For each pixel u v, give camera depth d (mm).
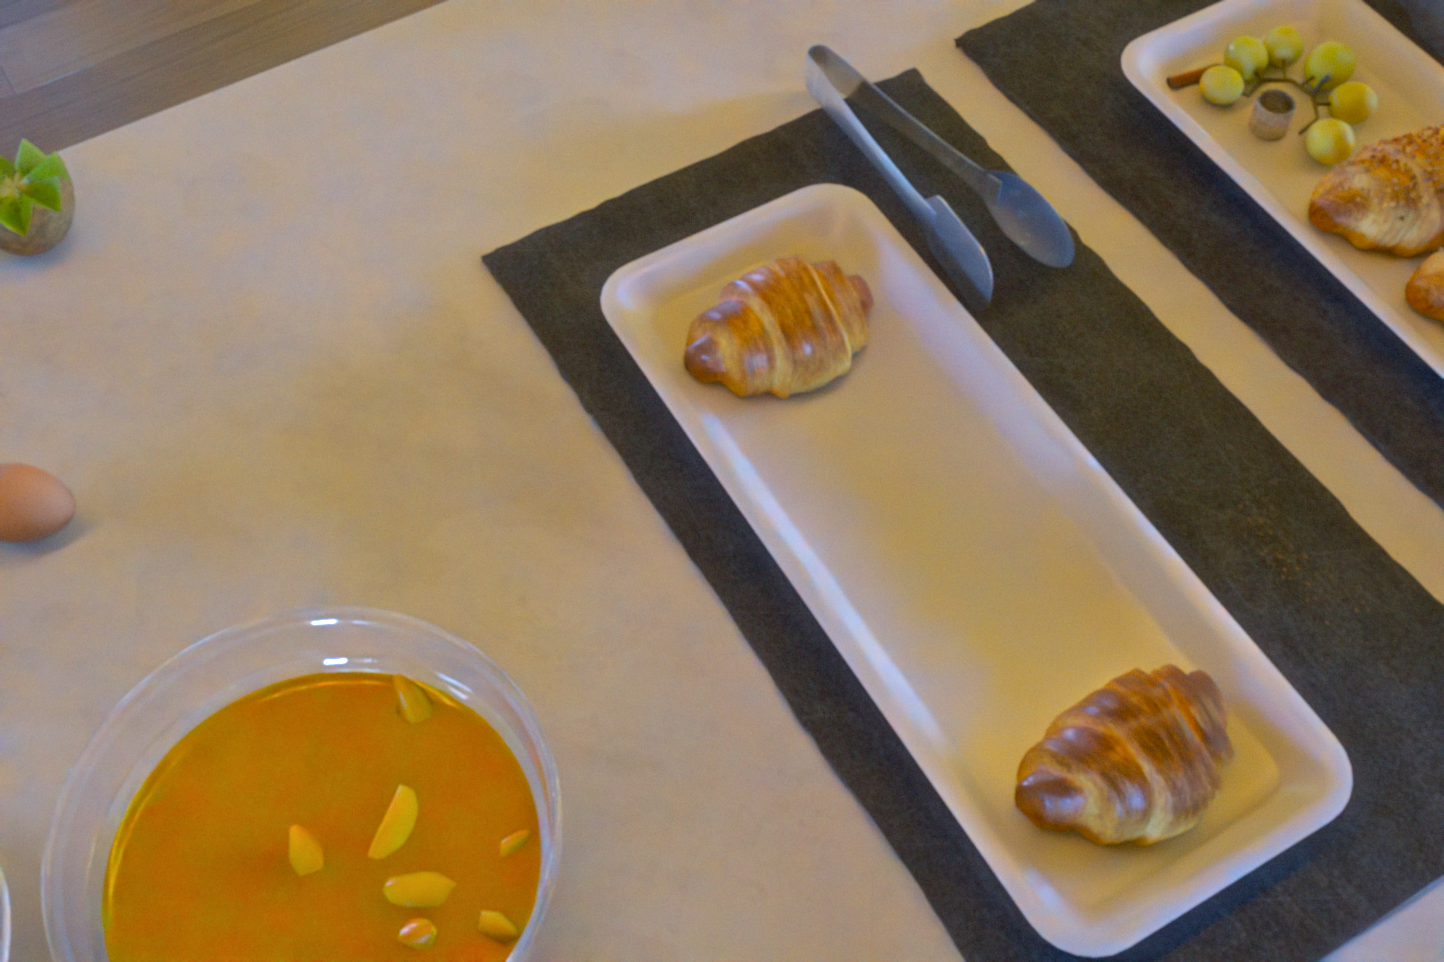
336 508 890
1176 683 769
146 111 2549
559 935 757
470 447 913
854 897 767
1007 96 1068
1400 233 958
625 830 786
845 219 979
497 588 862
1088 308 960
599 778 801
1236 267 978
